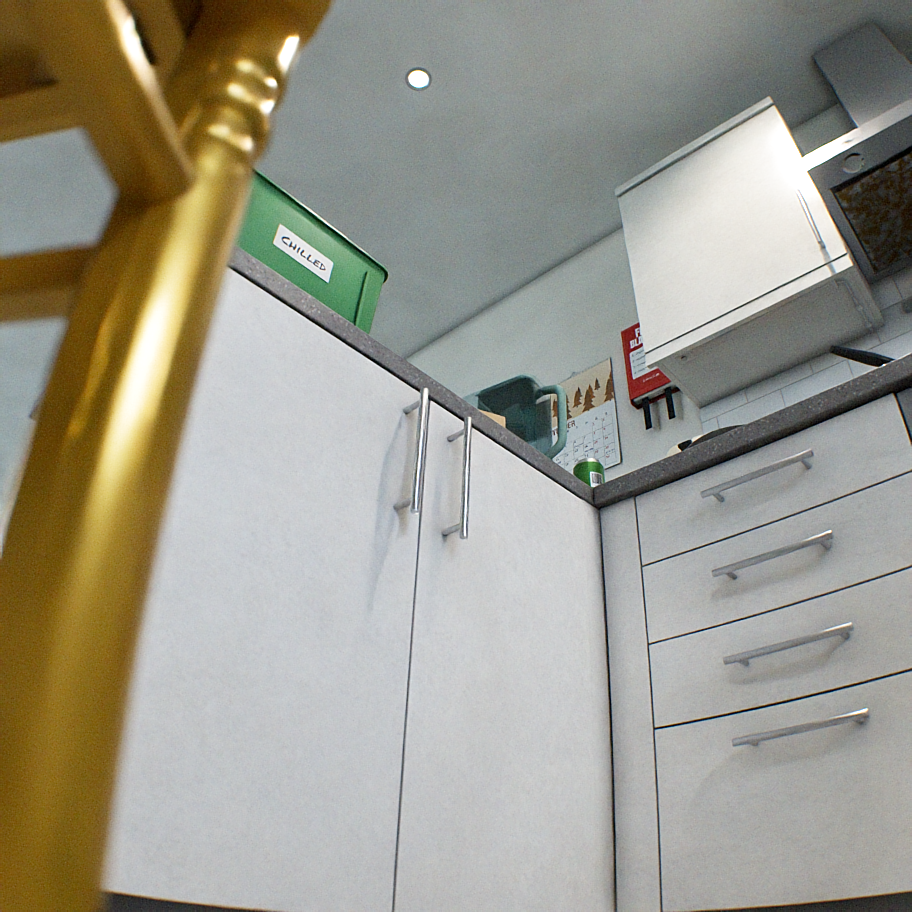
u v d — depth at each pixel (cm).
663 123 230.7
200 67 20.1
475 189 258.6
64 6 12.1
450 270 292.3
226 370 84.3
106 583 12.1
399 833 77.0
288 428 88.4
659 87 219.5
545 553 119.7
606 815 105.9
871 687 88.2
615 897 99.8
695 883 91.9
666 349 183.0
